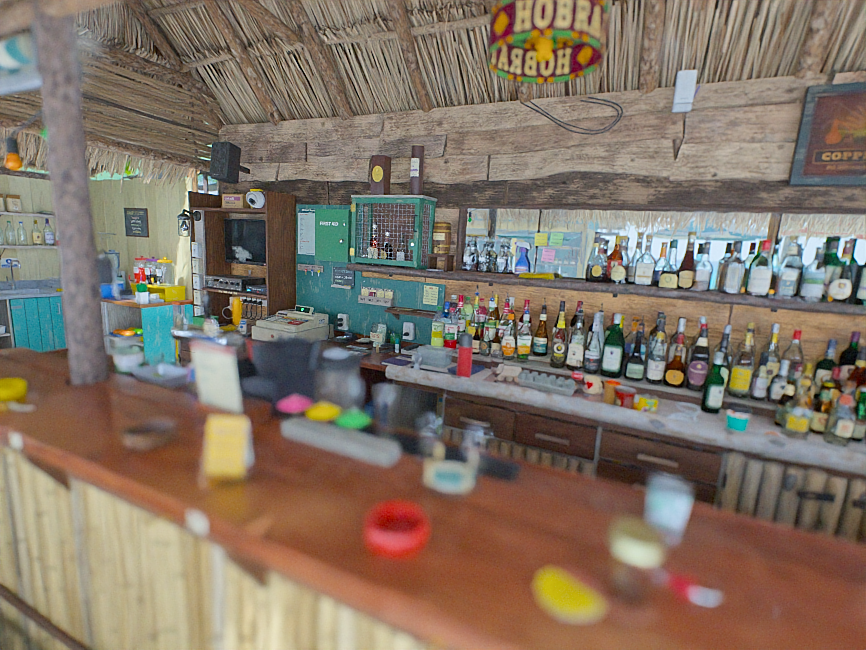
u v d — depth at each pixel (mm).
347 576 675
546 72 1788
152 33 3276
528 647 570
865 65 2167
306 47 3080
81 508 1248
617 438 2030
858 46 2128
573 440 2119
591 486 1051
